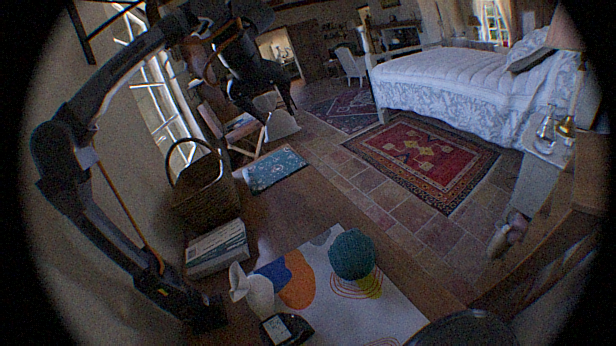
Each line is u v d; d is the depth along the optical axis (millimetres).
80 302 103
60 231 122
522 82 690
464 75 1101
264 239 465
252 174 738
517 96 756
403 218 1256
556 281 176
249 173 746
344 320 256
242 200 630
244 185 703
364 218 426
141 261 201
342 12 5709
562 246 177
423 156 1673
